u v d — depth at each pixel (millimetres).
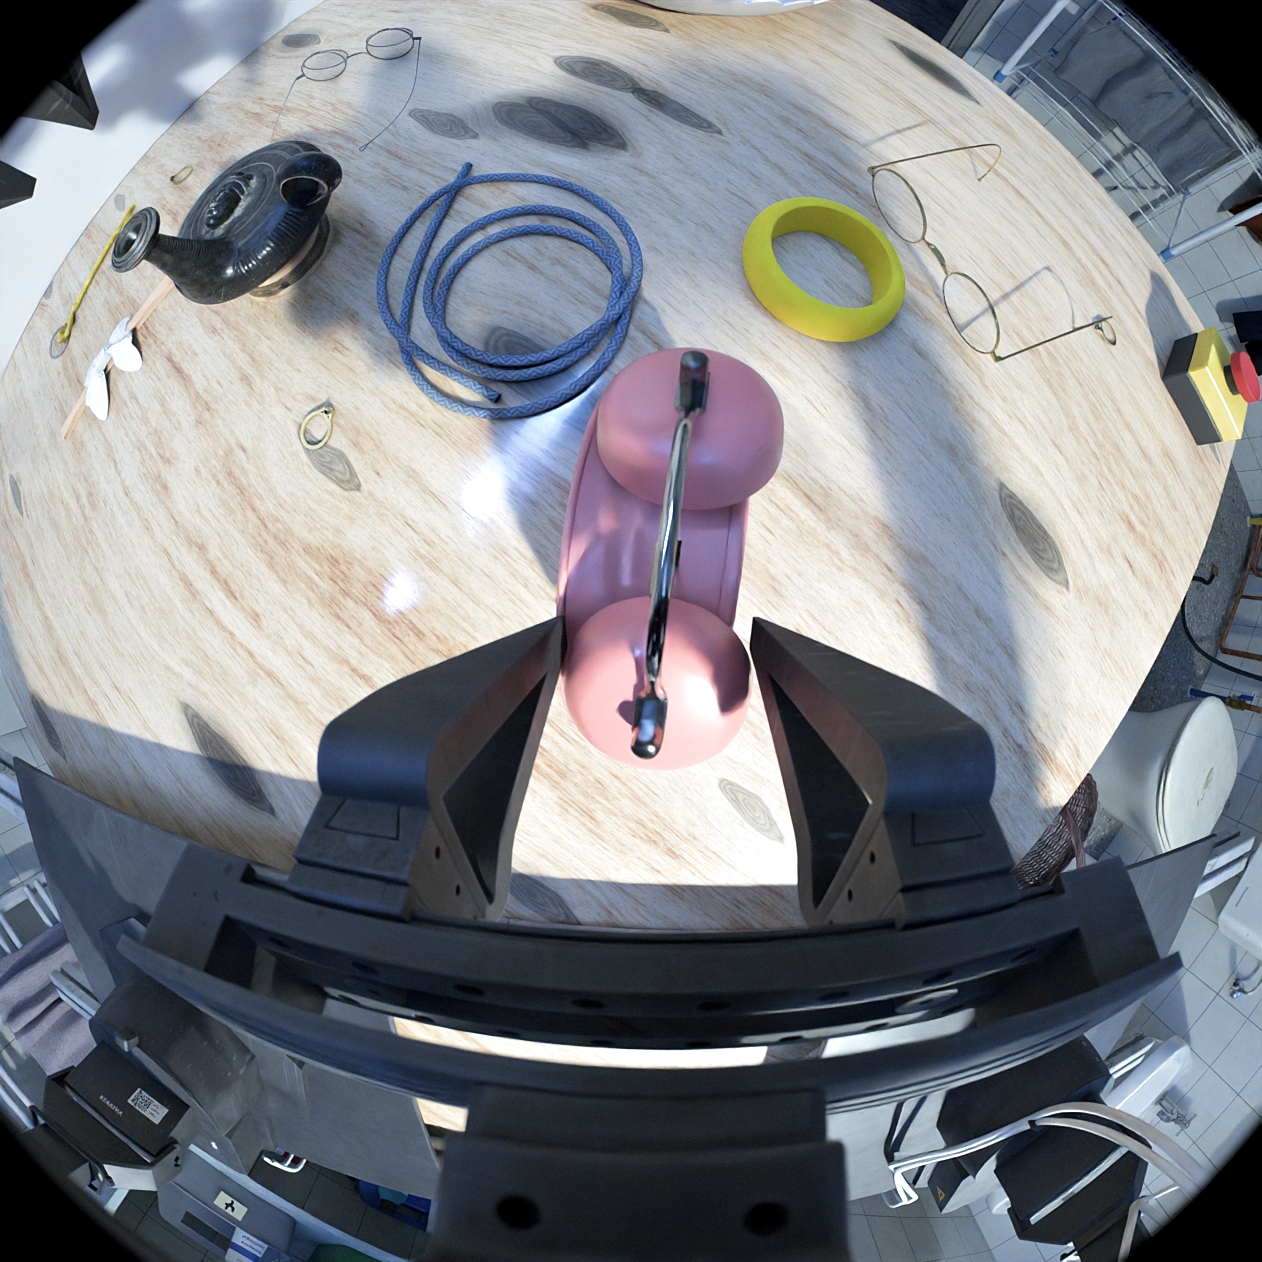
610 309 239
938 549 262
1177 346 236
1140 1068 448
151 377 244
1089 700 272
